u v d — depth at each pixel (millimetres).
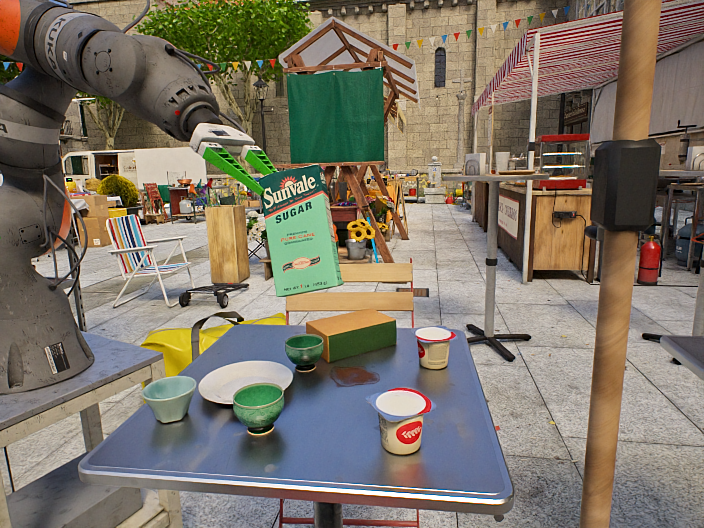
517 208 4752
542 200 4234
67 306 1081
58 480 1212
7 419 875
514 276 4617
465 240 6946
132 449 659
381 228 6231
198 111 692
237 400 705
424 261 5473
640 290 3998
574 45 4603
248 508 1528
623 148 670
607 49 5141
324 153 4626
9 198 958
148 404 711
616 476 1638
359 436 677
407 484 571
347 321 1008
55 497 1148
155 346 2237
